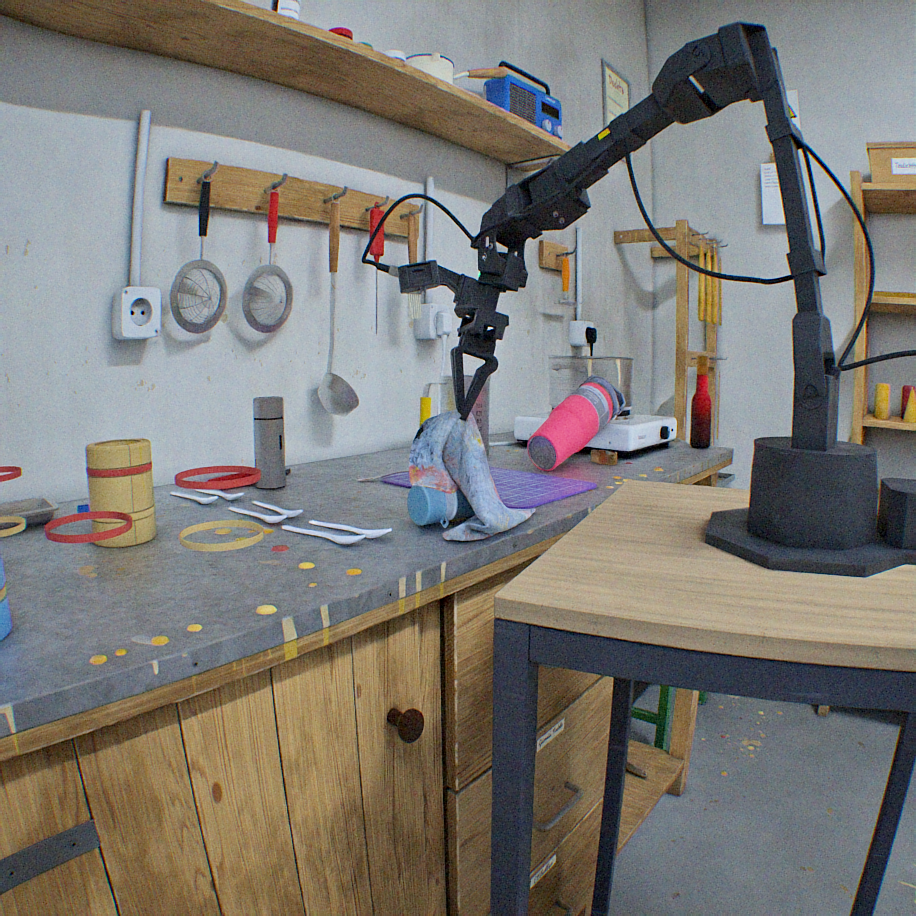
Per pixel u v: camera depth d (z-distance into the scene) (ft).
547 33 5.697
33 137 2.309
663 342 8.044
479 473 2.332
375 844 1.952
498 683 1.448
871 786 4.723
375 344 4.317
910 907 3.347
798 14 6.264
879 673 1.077
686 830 4.595
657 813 4.852
